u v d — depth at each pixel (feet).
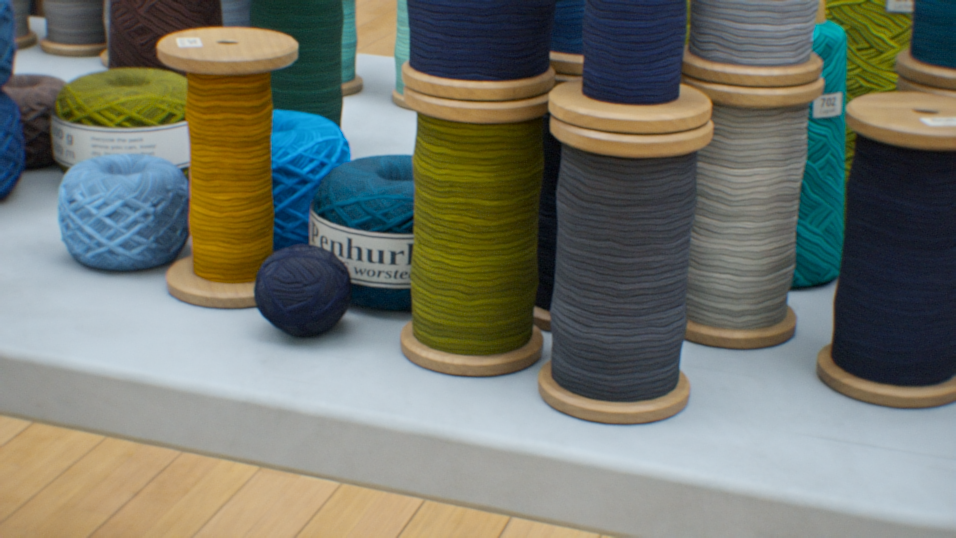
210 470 7.640
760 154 2.853
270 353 2.884
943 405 2.765
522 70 2.663
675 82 2.546
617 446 2.577
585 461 2.555
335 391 2.740
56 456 7.725
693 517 2.519
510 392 2.759
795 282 3.253
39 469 7.595
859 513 2.427
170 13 3.946
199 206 3.073
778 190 2.893
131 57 3.988
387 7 18.392
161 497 7.377
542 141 2.932
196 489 7.459
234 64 2.908
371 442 2.674
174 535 7.058
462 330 2.802
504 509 2.631
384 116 4.454
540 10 2.645
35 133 3.823
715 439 2.612
